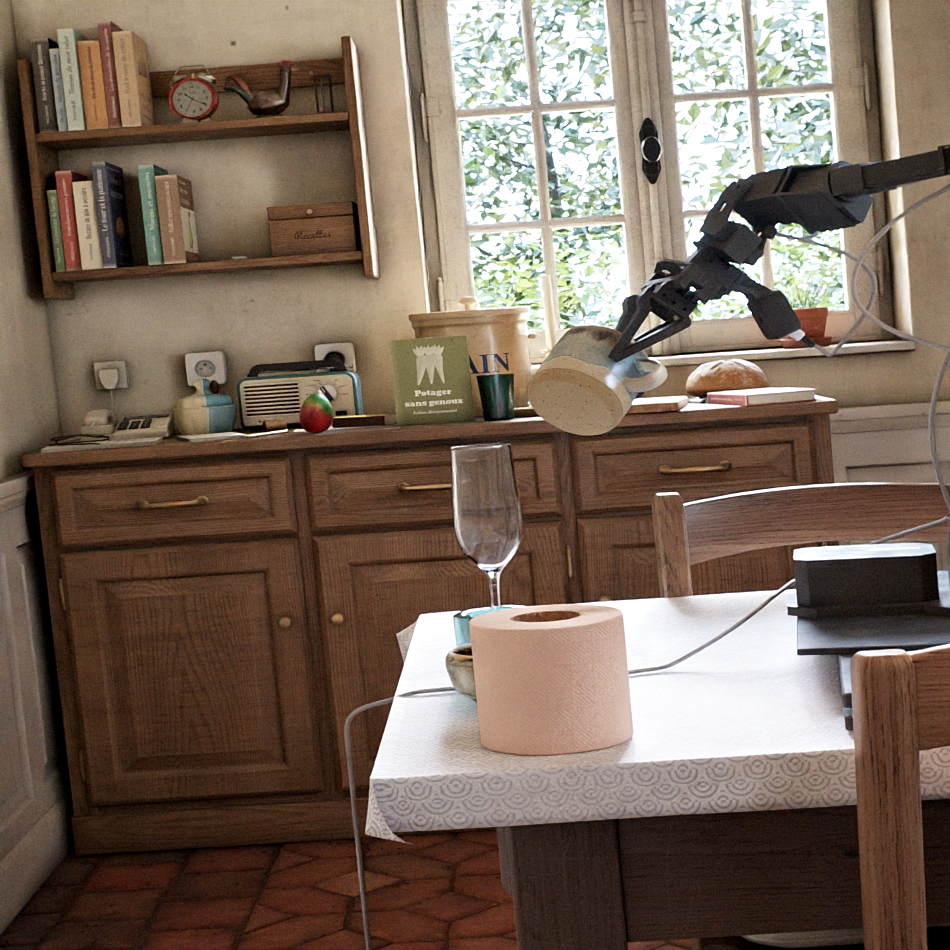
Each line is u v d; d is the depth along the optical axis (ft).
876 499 6.527
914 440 12.936
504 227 13.409
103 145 12.749
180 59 12.816
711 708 4.510
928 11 12.711
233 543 11.528
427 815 4.010
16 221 12.374
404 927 9.933
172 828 11.745
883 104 13.183
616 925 4.195
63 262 12.404
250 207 12.911
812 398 11.428
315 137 12.856
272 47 12.799
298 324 12.988
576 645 4.116
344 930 9.953
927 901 4.220
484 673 4.199
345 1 12.761
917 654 3.667
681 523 6.362
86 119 12.306
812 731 4.194
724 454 11.427
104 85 12.300
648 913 4.232
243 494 11.482
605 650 4.157
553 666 4.111
